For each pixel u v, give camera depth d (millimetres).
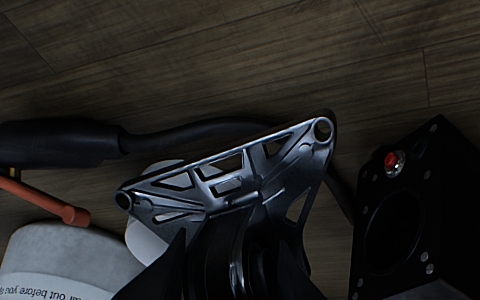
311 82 297
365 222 334
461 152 305
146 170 399
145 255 432
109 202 460
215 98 322
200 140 361
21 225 533
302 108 317
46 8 282
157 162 392
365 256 321
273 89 307
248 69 297
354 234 341
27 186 366
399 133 323
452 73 277
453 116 304
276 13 261
